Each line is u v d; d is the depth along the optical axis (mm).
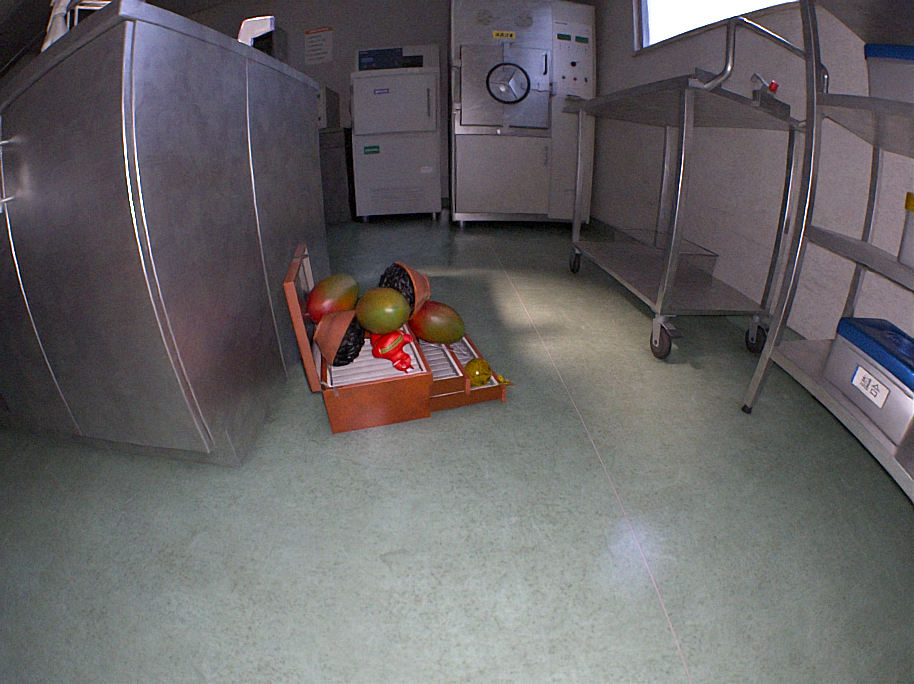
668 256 934
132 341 460
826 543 426
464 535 571
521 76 2187
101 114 297
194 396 537
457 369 869
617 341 1165
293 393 919
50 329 433
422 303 867
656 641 375
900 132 294
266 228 822
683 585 447
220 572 465
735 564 456
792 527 485
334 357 773
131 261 403
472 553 540
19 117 244
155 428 542
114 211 366
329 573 496
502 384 885
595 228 2766
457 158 2503
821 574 377
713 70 1135
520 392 928
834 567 376
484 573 507
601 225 2648
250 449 727
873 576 315
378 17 2849
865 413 452
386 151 2811
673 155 1617
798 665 258
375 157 2827
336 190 3079
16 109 234
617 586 467
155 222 423
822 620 303
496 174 2569
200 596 417
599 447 745
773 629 331
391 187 2954
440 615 445
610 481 661
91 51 243
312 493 638
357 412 782
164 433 548
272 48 2666
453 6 1971
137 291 425
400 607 454
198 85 456
